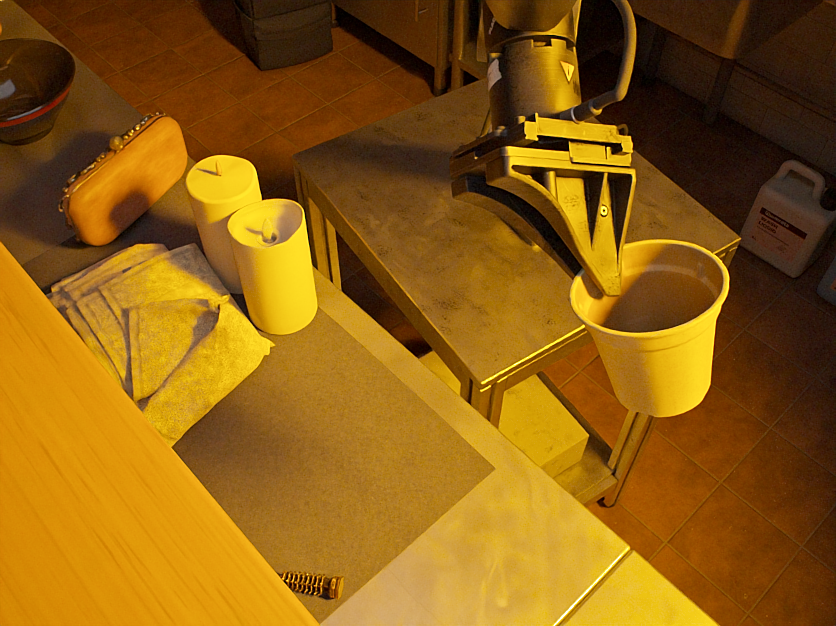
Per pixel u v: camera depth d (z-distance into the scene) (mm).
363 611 734
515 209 508
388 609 735
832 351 1972
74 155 1116
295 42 2609
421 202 1119
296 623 463
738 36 1711
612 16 2519
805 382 1914
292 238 817
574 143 487
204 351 846
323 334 924
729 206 2283
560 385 1903
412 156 1178
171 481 517
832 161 2347
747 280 2112
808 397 1888
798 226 1998
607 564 763
